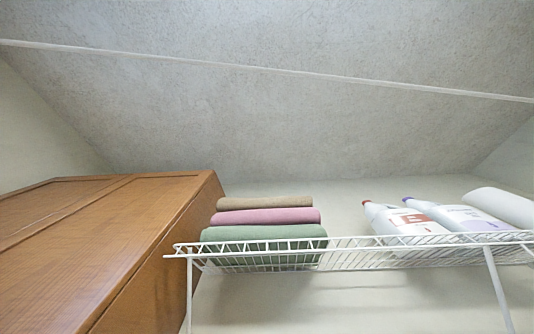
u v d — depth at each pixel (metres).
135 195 0.521
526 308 0.389
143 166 0.988
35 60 0.610
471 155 0.983
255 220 0.431
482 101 0.755
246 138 0.866
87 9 0.520
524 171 0.853
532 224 0.478
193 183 0.572
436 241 0.366
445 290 0.434
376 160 0.995
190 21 0.545
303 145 0.906
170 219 0.386
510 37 0.593
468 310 0.391
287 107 0.755
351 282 0.465
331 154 0.955
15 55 0.599
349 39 0.587
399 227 0.446
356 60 0.632
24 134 0.645
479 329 0.358
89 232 0.366
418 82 0.692
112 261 0.283
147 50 0.597
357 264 0.467
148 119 0.781
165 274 0.347
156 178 0.648
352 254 0.550
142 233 0.346
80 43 0.579
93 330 0.208
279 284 0.469
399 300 0.417
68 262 0.293
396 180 1.043
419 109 0.775
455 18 0.554
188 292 0.321
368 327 0.370
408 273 0.481
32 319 0.212
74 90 0.685
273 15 0.539
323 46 0.600
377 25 0.562
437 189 0.916
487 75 0.679
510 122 0.834
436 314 0.386
